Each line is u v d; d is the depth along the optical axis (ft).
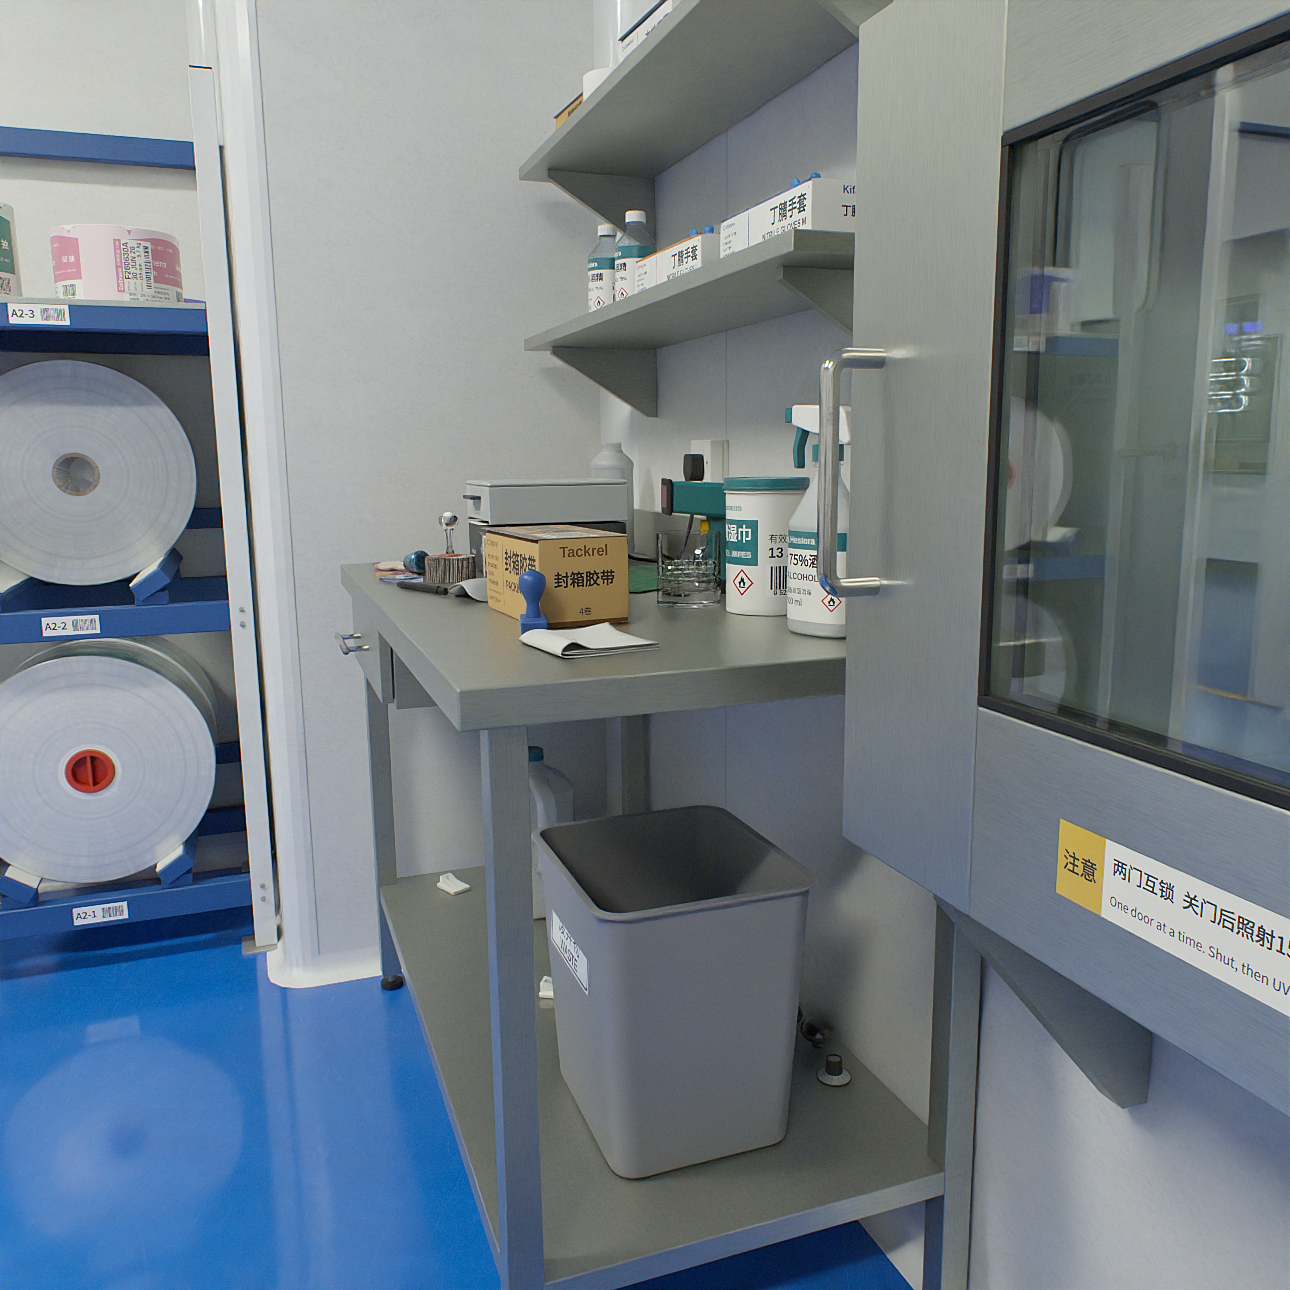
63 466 7.903
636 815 4.923
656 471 7.018
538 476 7.290
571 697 3.261
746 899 4.008
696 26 4.296
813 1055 4.988
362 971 7.357
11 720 7.121
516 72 6.835
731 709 6.167
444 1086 4.783
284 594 6.842
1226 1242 3.141
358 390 6.805
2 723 7.105
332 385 6.747
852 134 4.582
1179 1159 3.286
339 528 6.896
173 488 7.926
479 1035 5.190
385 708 6.823
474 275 6.940
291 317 6.604
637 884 4.958
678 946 3.979
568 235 7.107
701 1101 4.162
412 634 4.098
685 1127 4.161
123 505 7.829
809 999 5.508
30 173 8.092
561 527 4.730
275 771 7.074
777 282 4.183
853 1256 4.730
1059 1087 3.773
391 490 6.971
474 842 7.539
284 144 6.442
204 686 8.420
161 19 8.228
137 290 7.109
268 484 6.717
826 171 4.799
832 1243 4.809
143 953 7.692
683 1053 4.086
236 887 7.634
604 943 3.923
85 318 6.768
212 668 9.084
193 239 8.535
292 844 7.119
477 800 7.498
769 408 5.470
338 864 7.232
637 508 7.327
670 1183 4.125
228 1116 5.781
